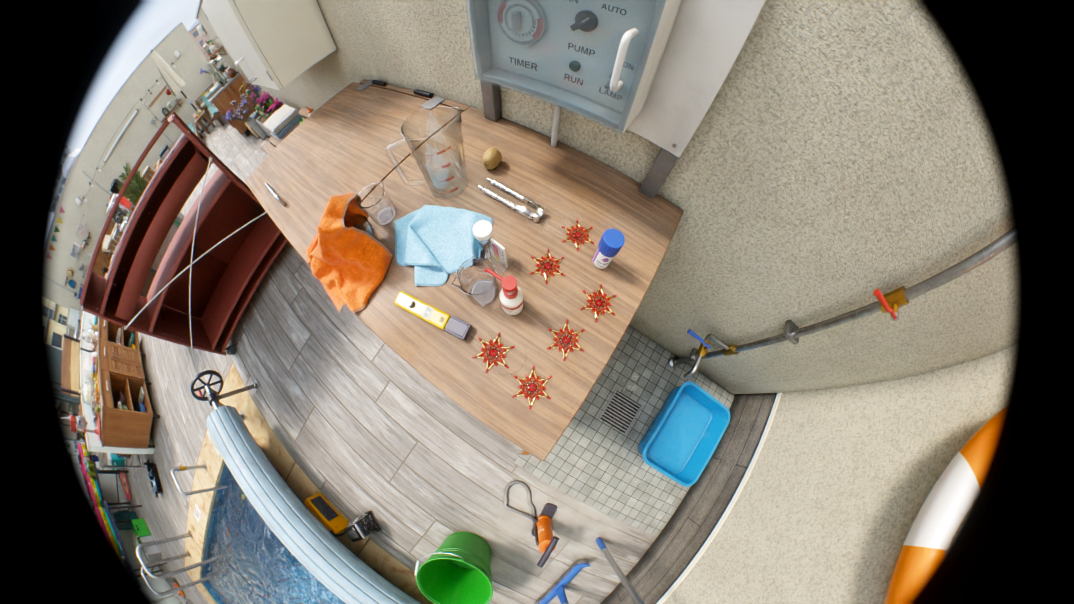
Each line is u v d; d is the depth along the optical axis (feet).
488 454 3.773
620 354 4.288
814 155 0.880
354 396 3.949
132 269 1.230
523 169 1.960
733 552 1.819
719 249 1.972
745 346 2.526
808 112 0.741
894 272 0.792
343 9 1.502
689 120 1.178
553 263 1.718
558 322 1.602
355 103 2.339
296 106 4.684
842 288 1.256
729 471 3.013
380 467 3.599
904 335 0.876
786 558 1.159
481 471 3.681
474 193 1.880
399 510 3.375
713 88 0.937
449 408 3.978
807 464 1.768
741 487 2.502
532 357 1.535
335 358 4.133
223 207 3.320
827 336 1.652
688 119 1.177
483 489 3.589
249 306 4.350
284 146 2.167
